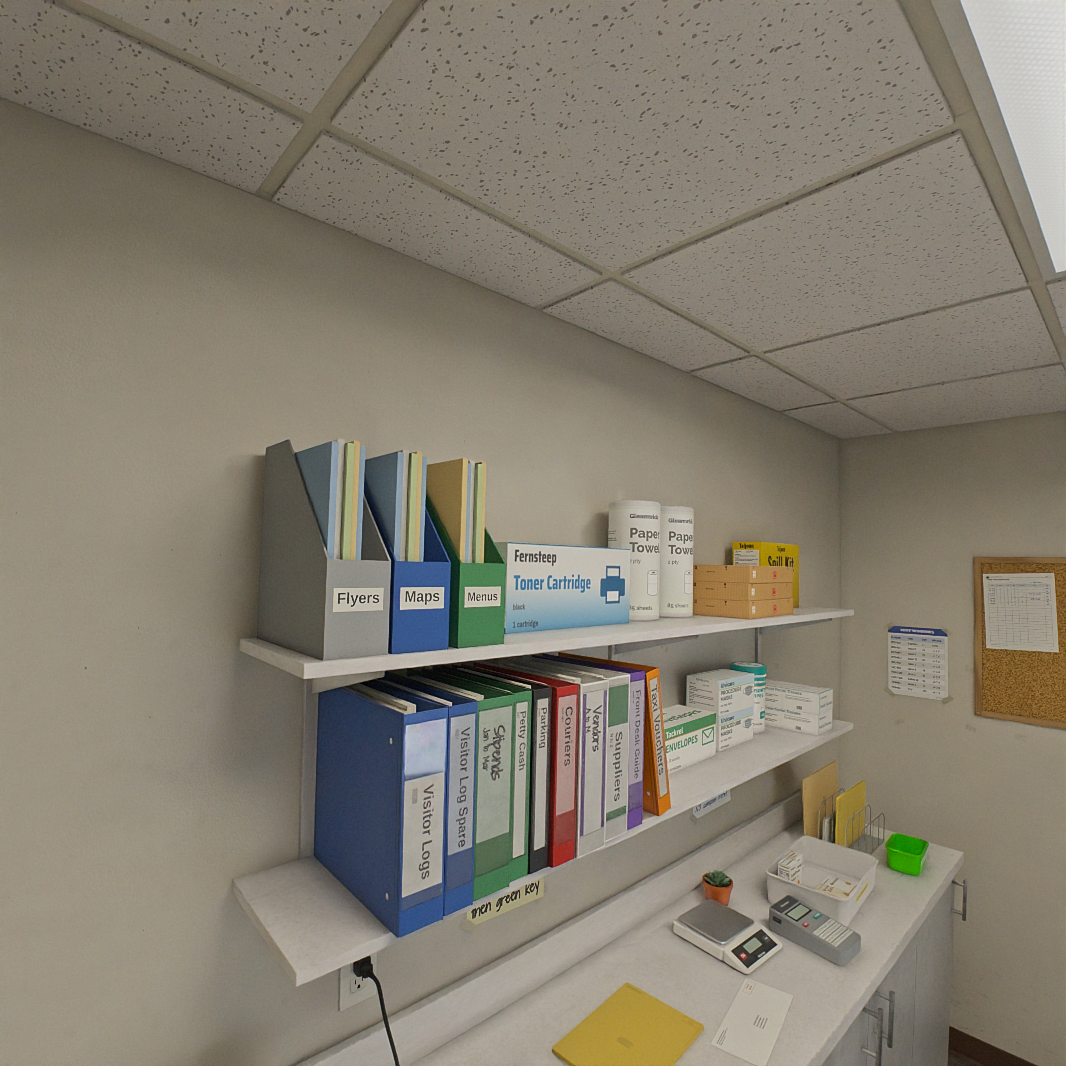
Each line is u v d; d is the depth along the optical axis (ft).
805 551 7.591
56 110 2.409
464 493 2.894
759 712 5.751
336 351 3.374
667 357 5.347
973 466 7.258
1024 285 3.731
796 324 4.524
